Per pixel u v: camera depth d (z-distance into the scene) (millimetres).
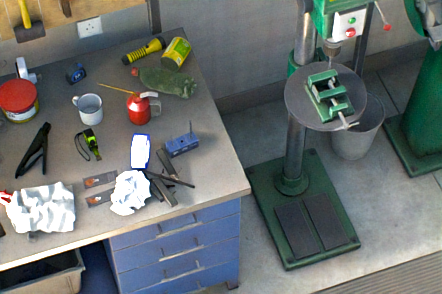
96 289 3783
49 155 3337
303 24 3315
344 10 2896
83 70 3486
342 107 3274
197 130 3388
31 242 3151
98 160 3314
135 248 3404
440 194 4224
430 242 4095
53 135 3383
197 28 3926
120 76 3523
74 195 3247
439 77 3873
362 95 3376
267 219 4115
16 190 3261
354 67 4279
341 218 4112
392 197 4218
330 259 4056
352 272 4021
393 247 4083
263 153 4352
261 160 4332
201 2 3809
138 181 3252
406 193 4229
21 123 3413
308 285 3991
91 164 3315
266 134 4409
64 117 3425
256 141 4388
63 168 3307
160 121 3411
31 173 3297
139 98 3320
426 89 4013
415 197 4217
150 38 3621
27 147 3356
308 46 3408
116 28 3763
